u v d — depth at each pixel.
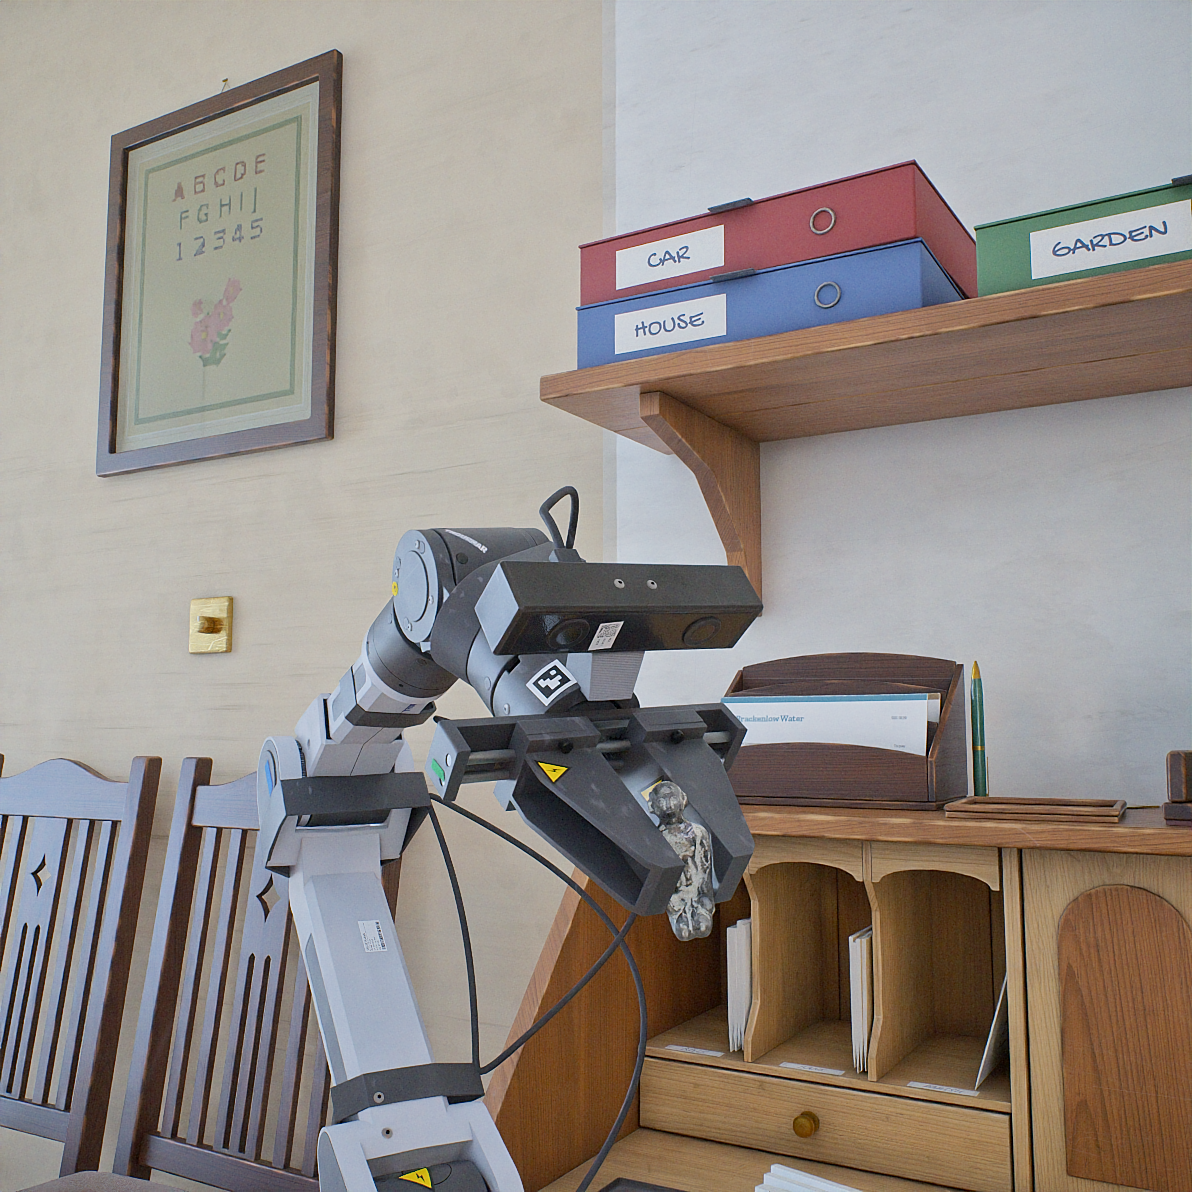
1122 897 0.926
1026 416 1.222
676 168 1.465
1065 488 1.196
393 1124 0.635
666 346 1.138
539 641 0.463
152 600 1.889
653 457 1.444
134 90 2.034
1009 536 1.220
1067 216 0.961
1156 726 1.133
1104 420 1.183
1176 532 1.140
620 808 0.458
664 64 1.488
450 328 1.626
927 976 1.167
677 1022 1.208
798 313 1.073
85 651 1.963
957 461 1.254
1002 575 1.220
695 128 1.456
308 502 1.733
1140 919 0.918
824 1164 1.033
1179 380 1.123
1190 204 0.912
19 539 2.084
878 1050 1.023
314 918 0.734
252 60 1.886
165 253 1.935
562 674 0.507
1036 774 1.185
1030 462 1.216
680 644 0.507
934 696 1.109
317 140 1.778
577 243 1.530
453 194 1.645
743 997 1.100
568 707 0.504
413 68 1.706
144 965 1.821
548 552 0.597
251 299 1.820
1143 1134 0.904
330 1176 0.615
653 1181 0.995
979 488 1.240
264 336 1.798
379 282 1.701
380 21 1.748
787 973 1.158
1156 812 1.015
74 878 1.781
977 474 1.242
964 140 1.282
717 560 1.387
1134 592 1.154
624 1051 1.111
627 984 1.123
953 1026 1.171
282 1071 1.658
